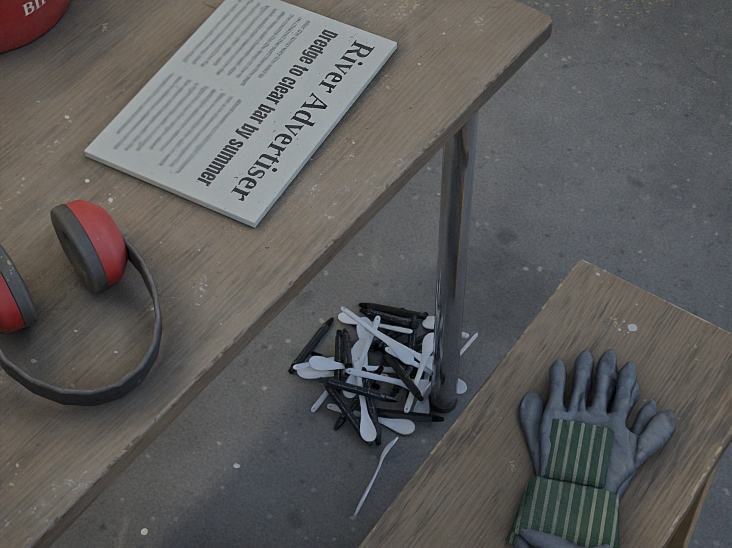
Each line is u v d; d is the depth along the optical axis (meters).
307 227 1.291
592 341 1.555
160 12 1.488
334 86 1.401
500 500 1.426
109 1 1.501
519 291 2.178
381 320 2.144
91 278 1.200
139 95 1.395
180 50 1.437
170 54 1.445
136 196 1.317
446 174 1.635
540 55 2.529
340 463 1.980
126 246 1.221
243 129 1.363
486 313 2.151
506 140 2.391
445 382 1.971
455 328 1.871
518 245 2.239
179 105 1.385
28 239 1.284
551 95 2.462
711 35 2.561
